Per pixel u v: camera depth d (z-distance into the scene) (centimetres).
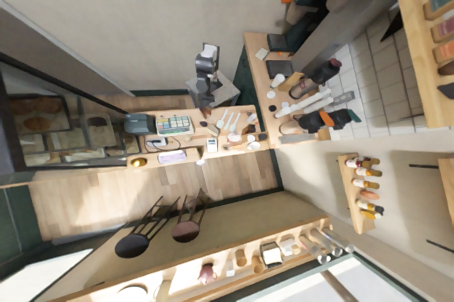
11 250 111.0
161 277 59.9
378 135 64.9
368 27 59.0
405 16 39.9
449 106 40.1
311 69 85.7
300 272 66.4
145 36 83.1
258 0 71.8
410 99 52.3
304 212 116.7
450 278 53.1
